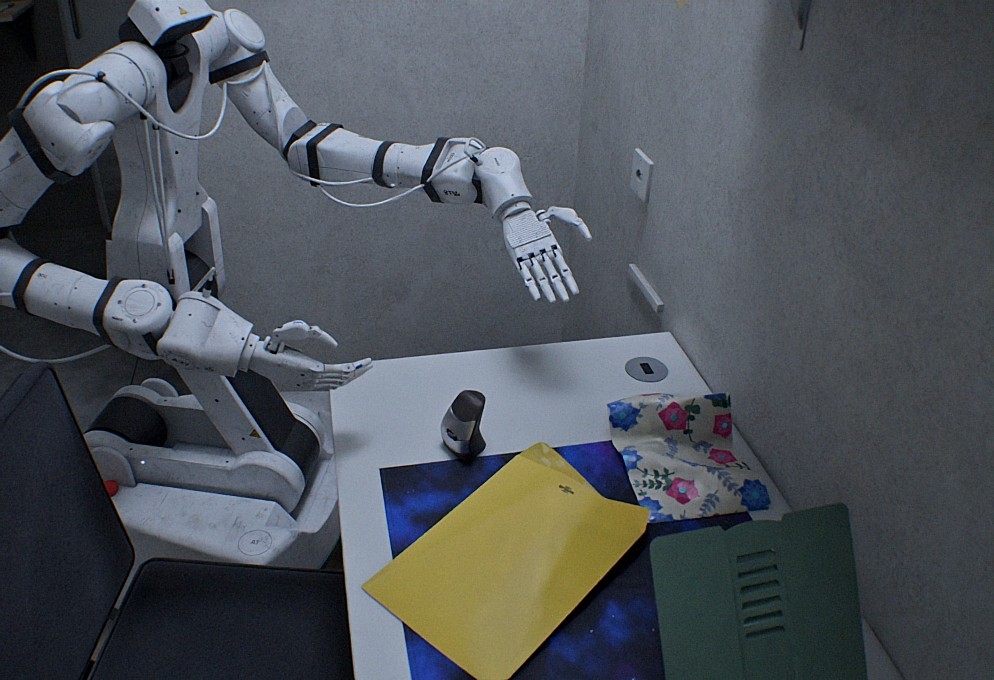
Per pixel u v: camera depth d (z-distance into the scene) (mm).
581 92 1924
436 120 1887
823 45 980
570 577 1010
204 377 1525
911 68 829
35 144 1042
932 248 833
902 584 925
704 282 1389
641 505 1154
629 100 1638
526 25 1806
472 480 1192
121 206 1337
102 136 1072
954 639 837
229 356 1113
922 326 861
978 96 740
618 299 1823
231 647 1237
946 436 836
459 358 1449
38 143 1042
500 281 2170
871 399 963
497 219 1377
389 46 1768
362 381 1384
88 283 1113
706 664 871
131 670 1180
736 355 1299
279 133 1477
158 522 1558
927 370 859
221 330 1119
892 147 878
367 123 1855
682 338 1501
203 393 1548
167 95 1240
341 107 1821
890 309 912
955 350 813
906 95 843
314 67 1757
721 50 1240
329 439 1853
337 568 1962
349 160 1461
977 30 728
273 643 1243
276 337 1123
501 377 1406
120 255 1353
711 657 873
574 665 936
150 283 1112
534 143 1972
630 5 1576
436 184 1399
